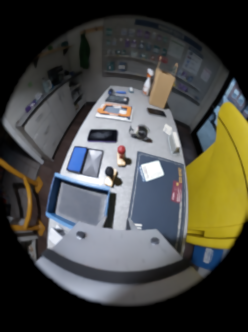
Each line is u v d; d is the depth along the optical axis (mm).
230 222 124
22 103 413
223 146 268
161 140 429
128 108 480
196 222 349
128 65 1119
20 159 1052
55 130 1118
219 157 296
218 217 209
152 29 412
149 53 849
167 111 581
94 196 276
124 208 277
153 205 287
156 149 399
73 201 255
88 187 273
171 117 551
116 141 385
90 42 655
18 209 605
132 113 485
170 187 323
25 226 371
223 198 218
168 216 272
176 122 2045
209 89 950
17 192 739
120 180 318
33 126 629
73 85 1343
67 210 237
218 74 535
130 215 266
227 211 167
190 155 1639
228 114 200
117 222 254
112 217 259
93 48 785
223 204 206
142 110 529
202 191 390
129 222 97
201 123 1532
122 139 400
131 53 853
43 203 883
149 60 893
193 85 993
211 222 240
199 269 448
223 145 268
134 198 293
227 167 230
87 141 375
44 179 1051
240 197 114
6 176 696
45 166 1148
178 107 1671
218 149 307
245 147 111
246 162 105
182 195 312
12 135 386
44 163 1167
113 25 391
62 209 234
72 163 307
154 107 573
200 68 704
